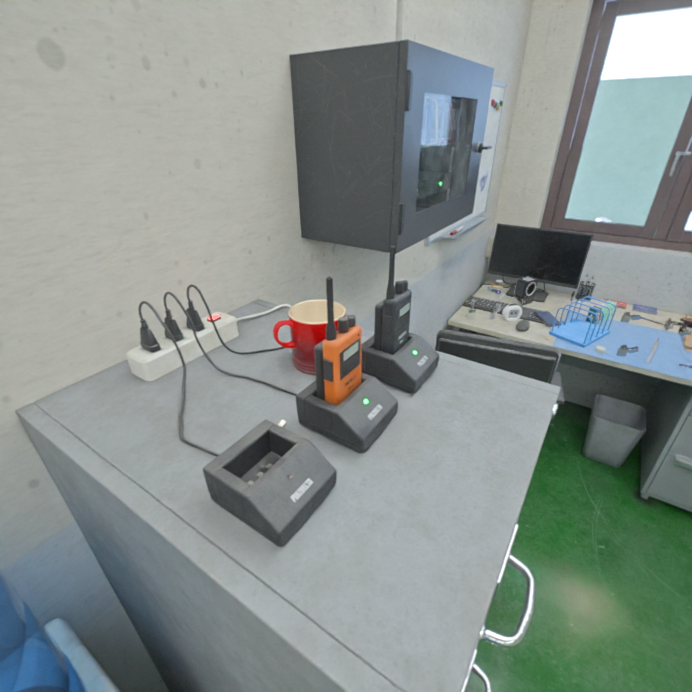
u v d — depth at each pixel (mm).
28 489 586
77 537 673
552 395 555
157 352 600
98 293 593
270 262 883
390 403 496
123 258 610
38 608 649
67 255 545
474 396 555
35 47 460
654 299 2146
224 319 700
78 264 560
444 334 1471
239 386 582
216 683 547
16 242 494
